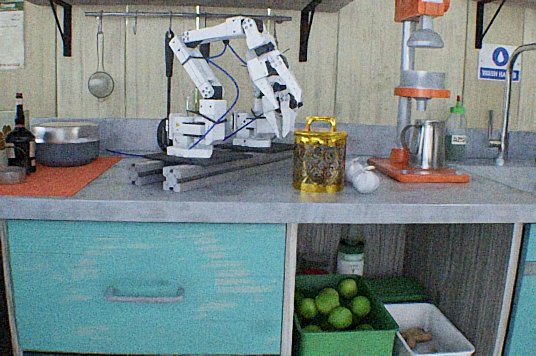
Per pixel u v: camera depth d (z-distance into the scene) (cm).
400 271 148.7
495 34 142.1
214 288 84.5
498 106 146.2
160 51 135.3
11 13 129.3
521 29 142.4
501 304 92.7
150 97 137.4
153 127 136.7
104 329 84.3
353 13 137.9
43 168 104.7
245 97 139.7
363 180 88.3
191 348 86.3
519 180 132.7
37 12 130.6
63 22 130.8
